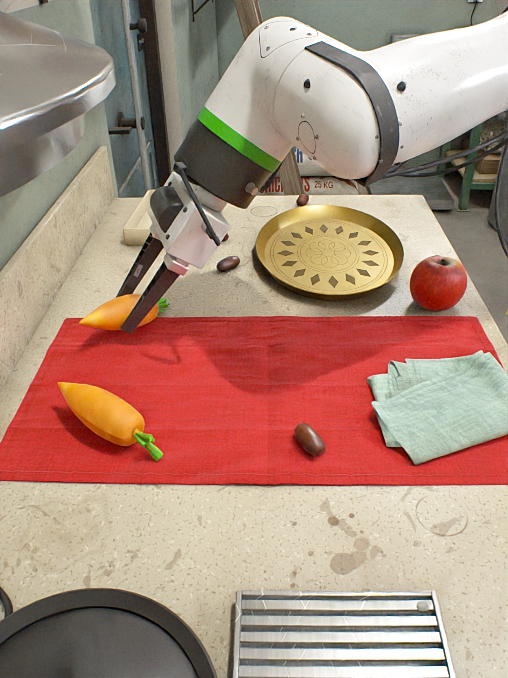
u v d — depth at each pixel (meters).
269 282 0.818
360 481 0.518
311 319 0.736
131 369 0.660
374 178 0.526
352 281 0.806
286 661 0.388
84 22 0.948
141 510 0.499
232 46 3.292
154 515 0.495
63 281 0.828
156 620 0.400
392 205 1.035
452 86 0.489
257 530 0.480
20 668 0.373
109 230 0.975
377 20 3.186
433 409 0.566
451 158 0.562
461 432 0.543
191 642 0.383
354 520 0.486
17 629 0.395
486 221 3.103
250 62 0.562
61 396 0.624
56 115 0.106
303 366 0.656
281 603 0.412
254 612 0.418
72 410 0.570
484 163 3.162
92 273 0.852
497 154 3.216
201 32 2.547
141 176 1.783
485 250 2.823
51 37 0.134
